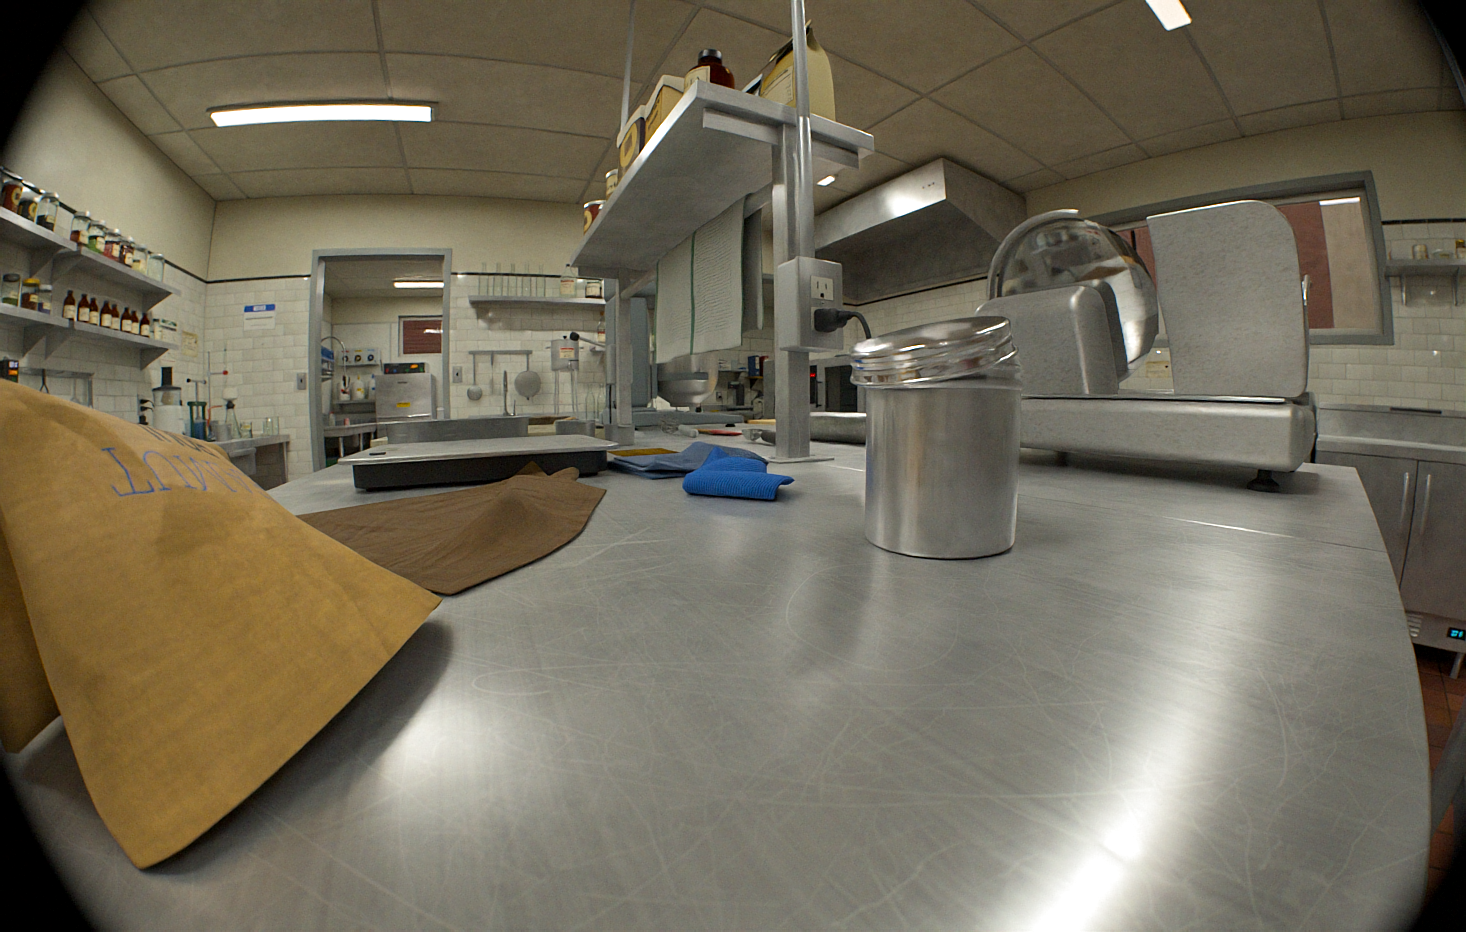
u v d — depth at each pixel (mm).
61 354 977
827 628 165
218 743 58
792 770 94
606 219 979
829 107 705
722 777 92
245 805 60
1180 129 1958
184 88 1133
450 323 3166
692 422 1732
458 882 59
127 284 1370
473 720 106
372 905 50
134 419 1564
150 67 897
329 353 3898
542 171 2902
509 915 55
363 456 440
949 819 77
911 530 239
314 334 2692
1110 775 80
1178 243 447
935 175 2772
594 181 3150
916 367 221
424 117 1976
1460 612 770
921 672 132
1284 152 1636
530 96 2053
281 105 1545
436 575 203
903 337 254
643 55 1844
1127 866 57
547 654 143
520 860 67
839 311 583
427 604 143
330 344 5232
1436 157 873
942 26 1600
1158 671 114
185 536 73
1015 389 232
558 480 433
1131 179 2480
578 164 2865
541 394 3536
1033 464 604
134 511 62
